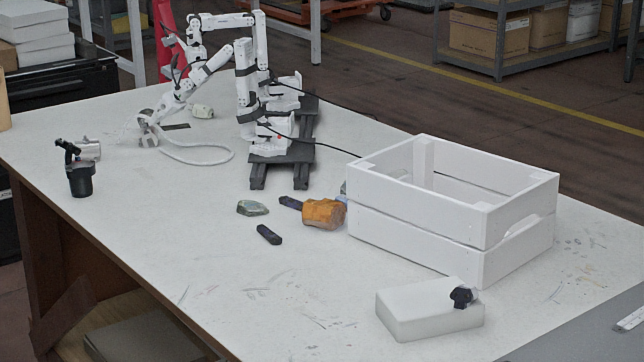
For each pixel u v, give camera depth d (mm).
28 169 2031
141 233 1724
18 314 3233
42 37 3467
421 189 1541
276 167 2027
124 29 6325
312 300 1487
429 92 5627
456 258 1526
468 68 5974
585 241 1674
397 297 1412
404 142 1752
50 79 3428
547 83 5778
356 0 7287
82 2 5832
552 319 1425
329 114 2365
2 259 3560
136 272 1586
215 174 1993
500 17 5633
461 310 1381
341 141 2177
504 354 1337
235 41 1971
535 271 1570
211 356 2350
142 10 7923
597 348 1344
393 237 1620
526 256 1592
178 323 2500
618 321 1412
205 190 1911
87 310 2034
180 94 2028
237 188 1920
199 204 1845
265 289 1522
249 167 2029
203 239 1698
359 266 1593
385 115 5226
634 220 3898
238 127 2278
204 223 1762
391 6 7949
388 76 5960
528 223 1631
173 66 2075
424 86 5745
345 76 5970
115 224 1762
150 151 2128
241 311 1457
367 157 1681
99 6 6741
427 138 1780
